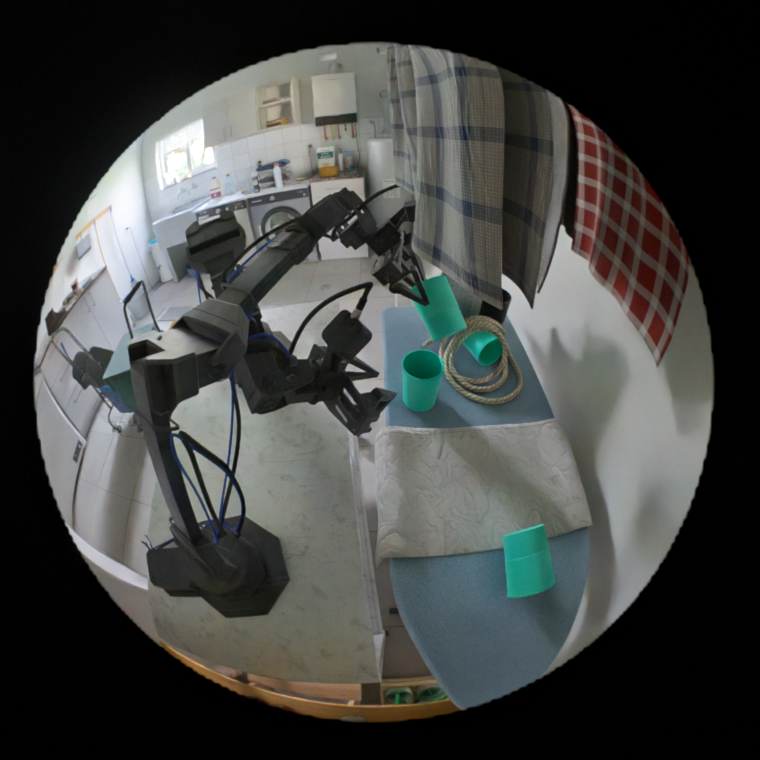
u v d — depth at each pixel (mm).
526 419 557
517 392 590
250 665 298
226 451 610
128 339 1189
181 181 2445
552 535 396
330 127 2260
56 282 1188
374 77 1759
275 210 2430
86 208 1234
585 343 524
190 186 2542
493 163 97
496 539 408
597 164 183
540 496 446
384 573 1102
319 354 437
